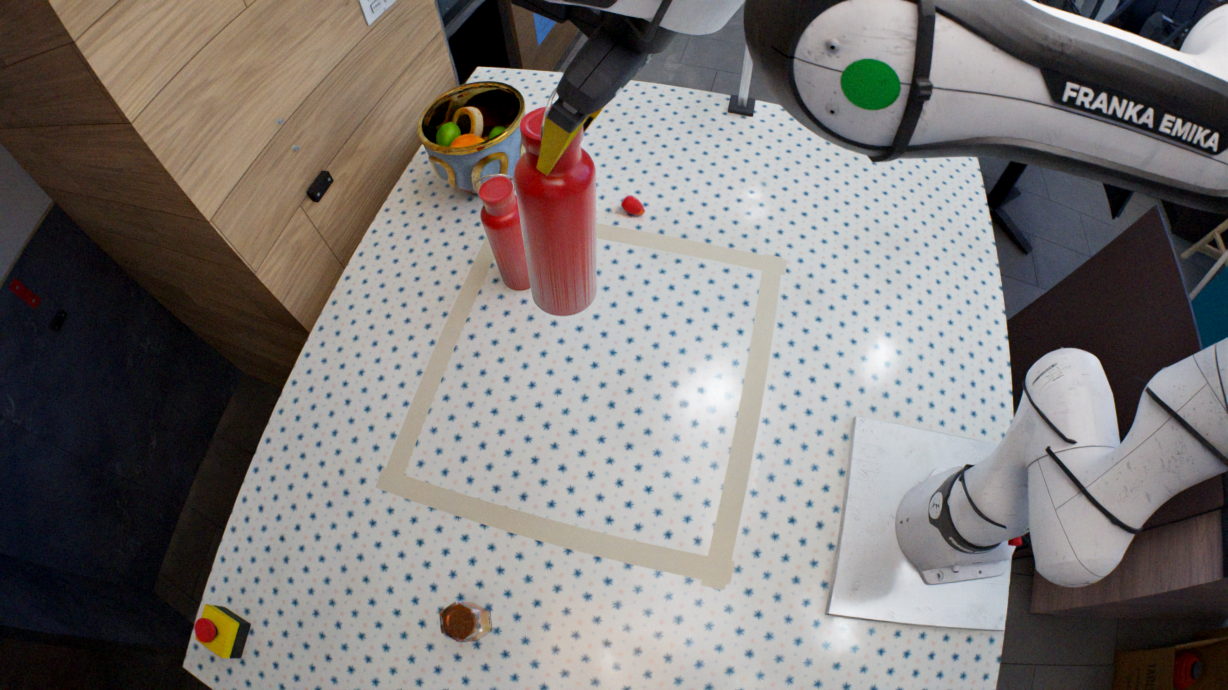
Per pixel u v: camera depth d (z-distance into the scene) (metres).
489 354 0.912
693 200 1.060
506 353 0.911
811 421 0.836
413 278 0.994
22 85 0.480
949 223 1.025
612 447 0.829
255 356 1.482
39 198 0.872
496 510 0.784
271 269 0.886
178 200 0.677
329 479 0.808
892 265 0.975
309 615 0.697
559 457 0.823
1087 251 2.016
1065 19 0.128
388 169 1.172
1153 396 0.317
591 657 0.678
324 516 0.777
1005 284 1.935
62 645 0.674
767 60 0.183
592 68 0.307
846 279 0.962
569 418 0.853
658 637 0.689
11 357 0.851
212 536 1.532
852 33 0.149
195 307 1.239
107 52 0.436
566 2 0.247
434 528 0.771
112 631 0.920
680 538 0.758
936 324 0.911
